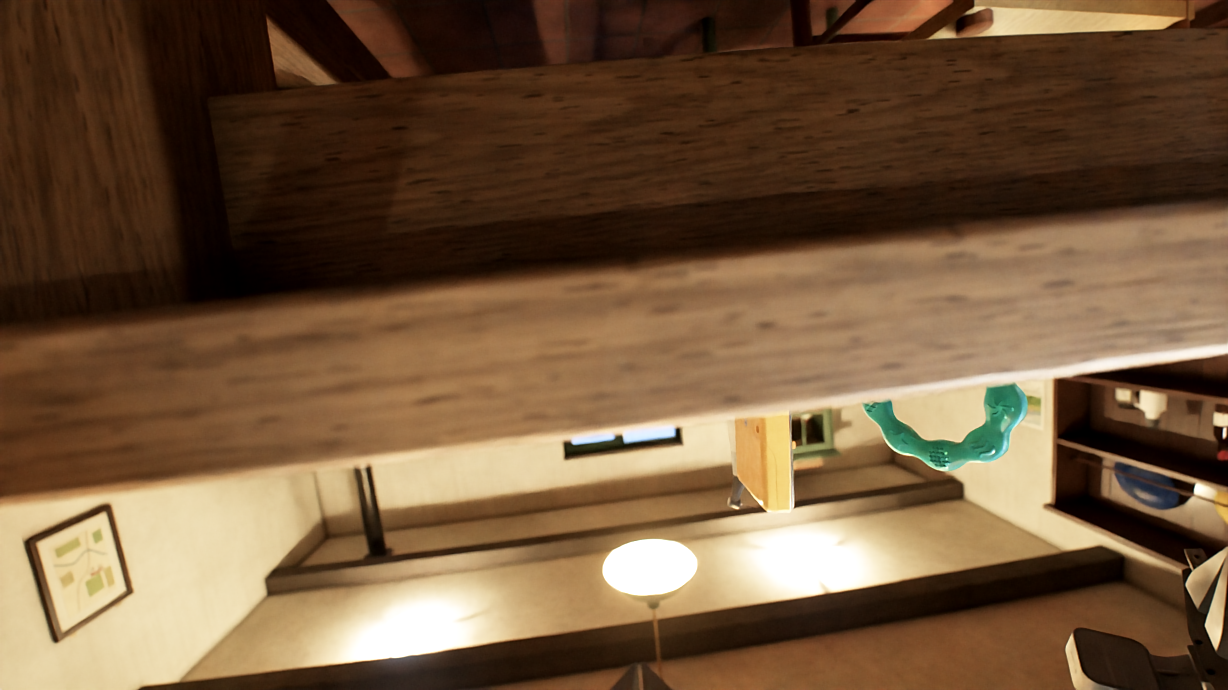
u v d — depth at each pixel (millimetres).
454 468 3737
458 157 199
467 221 202
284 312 101
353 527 3734
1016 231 111
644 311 106
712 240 210
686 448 3852
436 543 3460
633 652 2101
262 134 192
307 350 102
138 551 2160
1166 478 1961
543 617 2508
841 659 2006
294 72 492
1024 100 213
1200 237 114
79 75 159
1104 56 213
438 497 3755
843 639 2118
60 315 168
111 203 165
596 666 2097
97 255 167
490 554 3050
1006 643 1973
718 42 1390
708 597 2525
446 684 2057
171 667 2244
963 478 3233
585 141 202
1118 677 338
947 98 211
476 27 1186
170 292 170
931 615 2195
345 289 105
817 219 213
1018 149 216
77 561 1878
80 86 160
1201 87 218
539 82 198
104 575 1980
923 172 214
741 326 108
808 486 3732
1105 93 215
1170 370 1952
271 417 103
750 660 2062
